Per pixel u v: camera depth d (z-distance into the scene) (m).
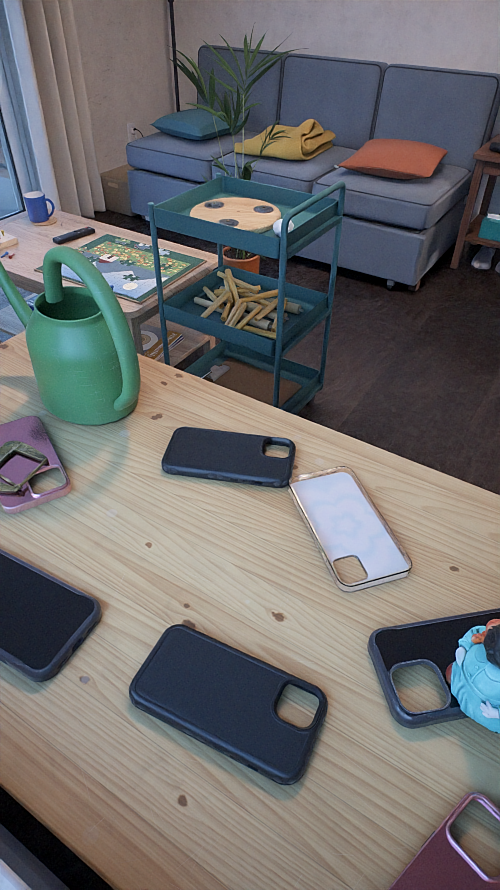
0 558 0.556
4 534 0.593
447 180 2.639
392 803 0.411
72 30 2.845
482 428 1.979
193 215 1.596
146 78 3.540
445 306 2.639
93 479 0.655
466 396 2.117
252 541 0.589
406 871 0.372
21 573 0.543
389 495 0.639
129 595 0.539
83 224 2.250
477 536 0.596
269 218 1.583
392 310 2.608
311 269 2.927
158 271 1.680
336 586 0.549
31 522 0.606
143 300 1.767
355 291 2.747
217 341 2.395
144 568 0.563
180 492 0.640
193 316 1.700
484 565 0.568
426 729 0.449
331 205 1.572
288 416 0.744
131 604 0.532
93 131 3.349
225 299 1.763
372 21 2.930
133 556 0.573
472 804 0.411
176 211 1.642
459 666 0.446
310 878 0.377
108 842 0.392
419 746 0.440
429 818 0.404
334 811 0.407
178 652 0.484
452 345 2.384
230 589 0.545
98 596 0.538
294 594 0.541
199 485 0.649
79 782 0.419
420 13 2.801
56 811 0.405
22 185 3.223
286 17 3.141
